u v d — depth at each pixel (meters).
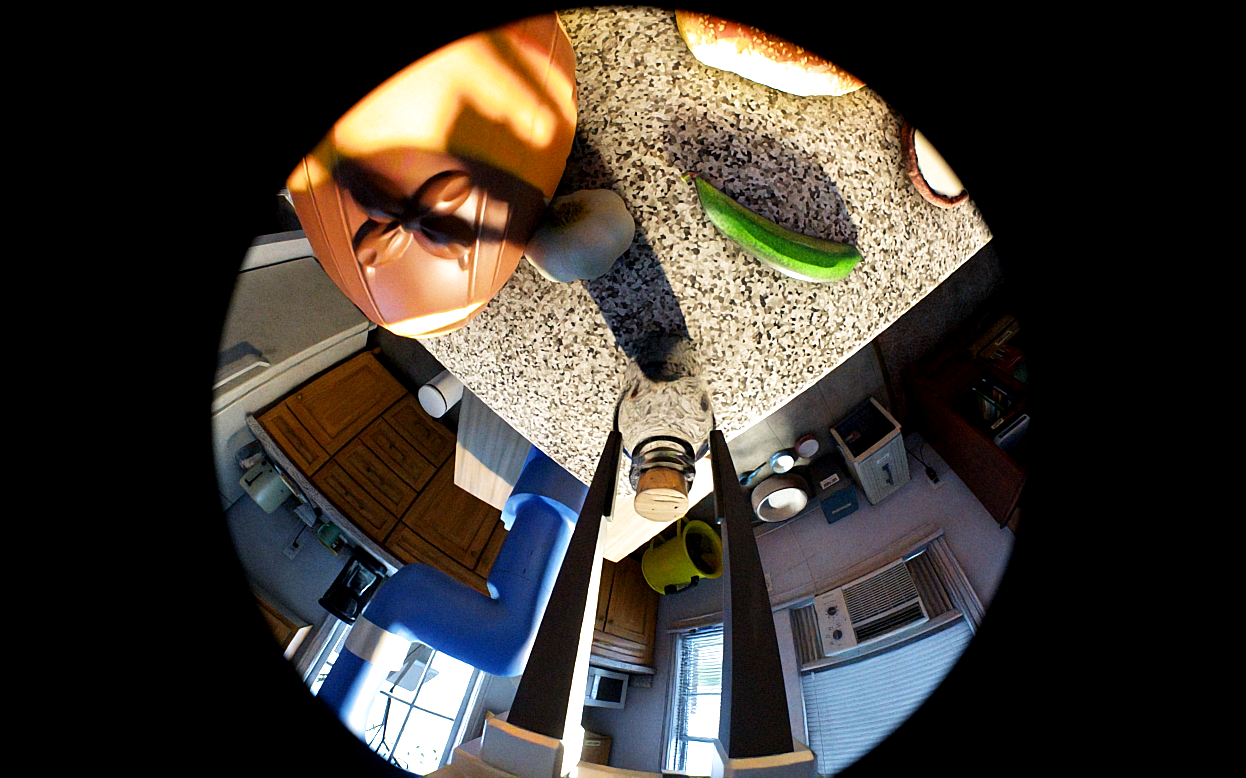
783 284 0.116
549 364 0.164
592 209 0.087
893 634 0.551
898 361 0.867
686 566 1.338
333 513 0.669
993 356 0.540
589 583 0.059
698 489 0.374
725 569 0.061
